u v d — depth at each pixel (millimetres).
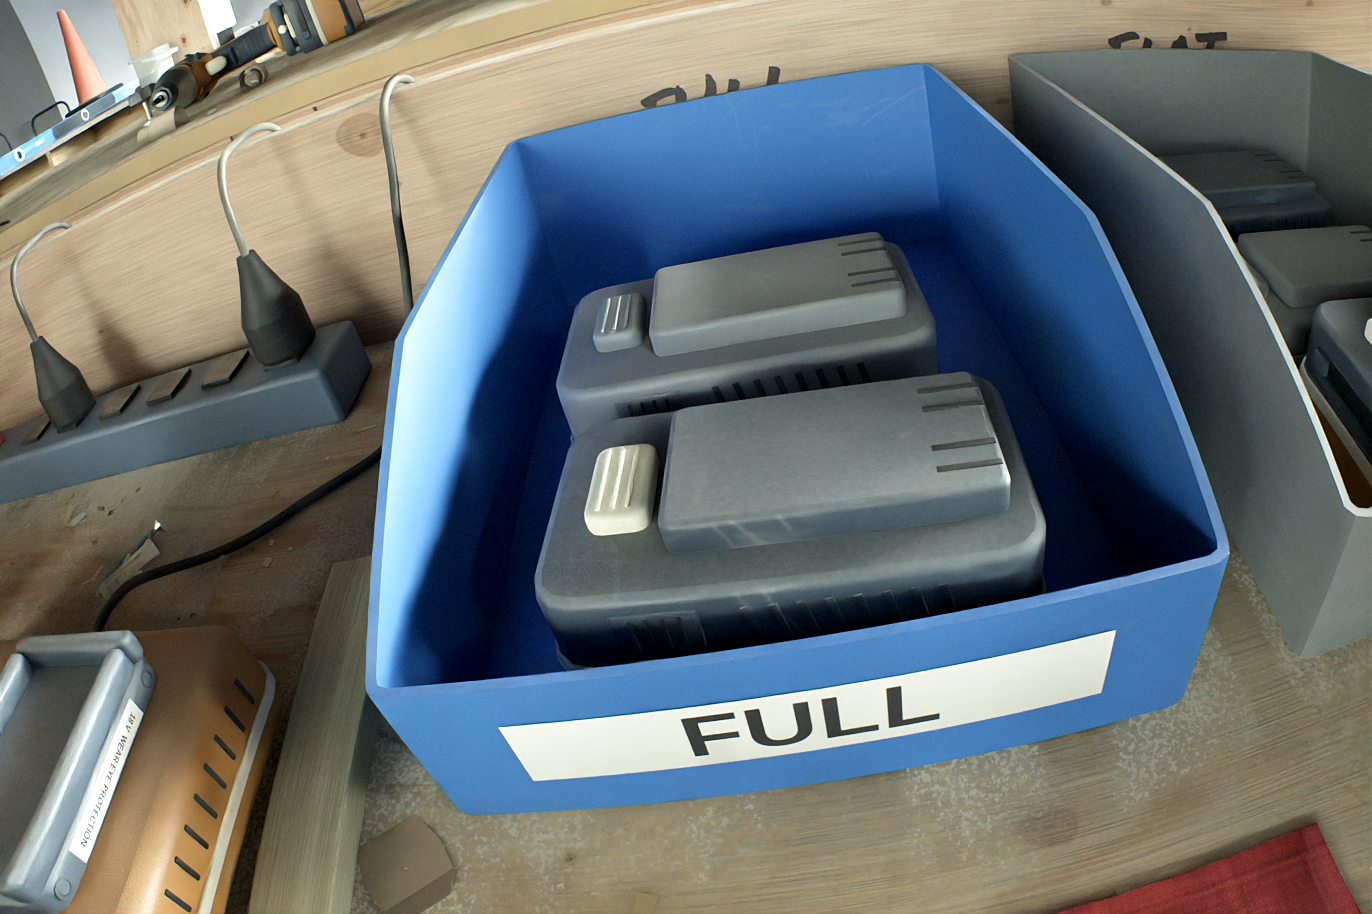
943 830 199
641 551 214
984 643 183
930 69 374
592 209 431
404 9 861
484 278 336
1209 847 170
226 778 223
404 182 433
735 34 390
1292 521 199
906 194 426
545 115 414
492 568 294
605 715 196
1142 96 385
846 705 194
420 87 402
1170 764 193
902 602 196
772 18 384
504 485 321
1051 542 261
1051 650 185
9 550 413
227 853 211
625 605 203
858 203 429
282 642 304
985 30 383
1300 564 196
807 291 280
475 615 271
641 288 328
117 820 190
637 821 220
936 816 203
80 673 224
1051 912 172
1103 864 177
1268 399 206
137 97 795
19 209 682
